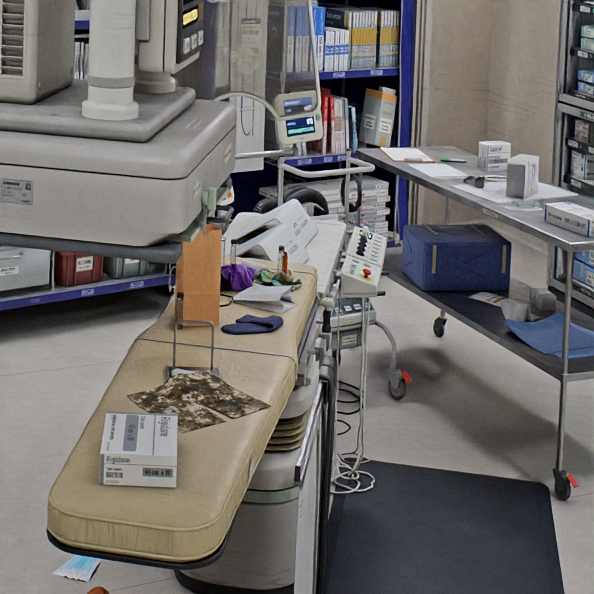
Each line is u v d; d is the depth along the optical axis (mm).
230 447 3271
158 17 2484
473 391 6548
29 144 2368
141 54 2495
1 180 2376
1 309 6822
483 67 9829
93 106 2431
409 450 5822
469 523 5147
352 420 6116
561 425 5409
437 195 9655
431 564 4819
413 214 9658
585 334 5874
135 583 4614
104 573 4669
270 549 4485
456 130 9716
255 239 5243
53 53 2638
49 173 2358
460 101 9717
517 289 6510
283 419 4500
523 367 6916
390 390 6408
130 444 3085
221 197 2733
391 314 7664
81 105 2561
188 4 2551
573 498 5439
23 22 2559
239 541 4488
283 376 3773
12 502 5157
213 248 4135
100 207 2344
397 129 8470
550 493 5474
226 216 2581
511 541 5021
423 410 6277
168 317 4210
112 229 2342
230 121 2794
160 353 3891
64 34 2708
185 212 2350
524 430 6104
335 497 5330
